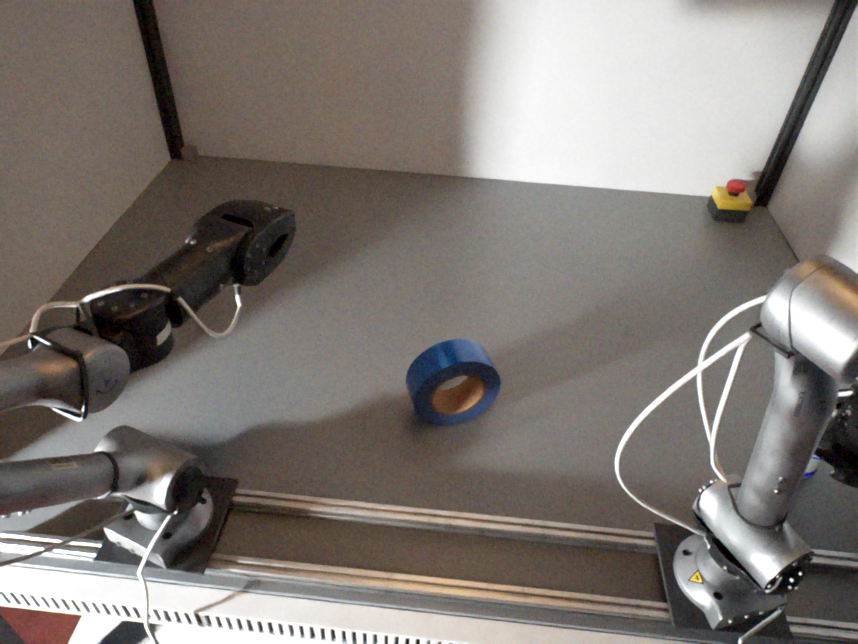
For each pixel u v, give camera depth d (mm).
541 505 868
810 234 1305
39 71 1070
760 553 662
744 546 673
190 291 661
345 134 1517
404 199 1467
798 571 654
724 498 698
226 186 1480
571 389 1034
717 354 510
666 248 1356
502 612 755
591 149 1483
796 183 1379
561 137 1471
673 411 1006
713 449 645
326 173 1545
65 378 544
